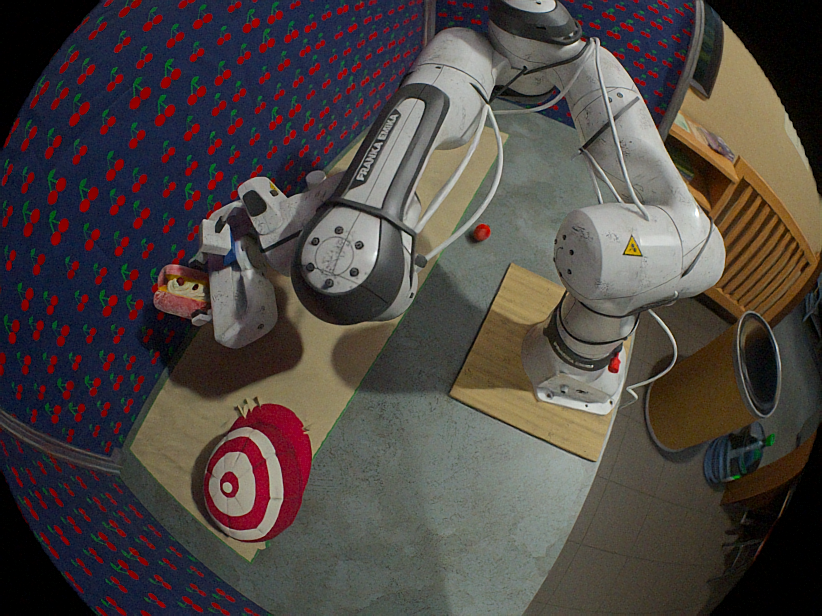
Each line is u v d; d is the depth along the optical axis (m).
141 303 0.518
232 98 0.498
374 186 0.292
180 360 0.642
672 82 0.622
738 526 0.913
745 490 0.867
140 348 0.548
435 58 0.351
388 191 0.289
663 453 1.241
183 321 0.645
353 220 0.282
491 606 0.437
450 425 0.593
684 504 1.101
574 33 0.301
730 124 0.763
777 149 0.580
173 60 0.340
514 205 0.815
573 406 0.581
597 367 0.501
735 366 0.777
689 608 0.705
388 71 0.889
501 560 0.480
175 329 0.629
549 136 0.956
